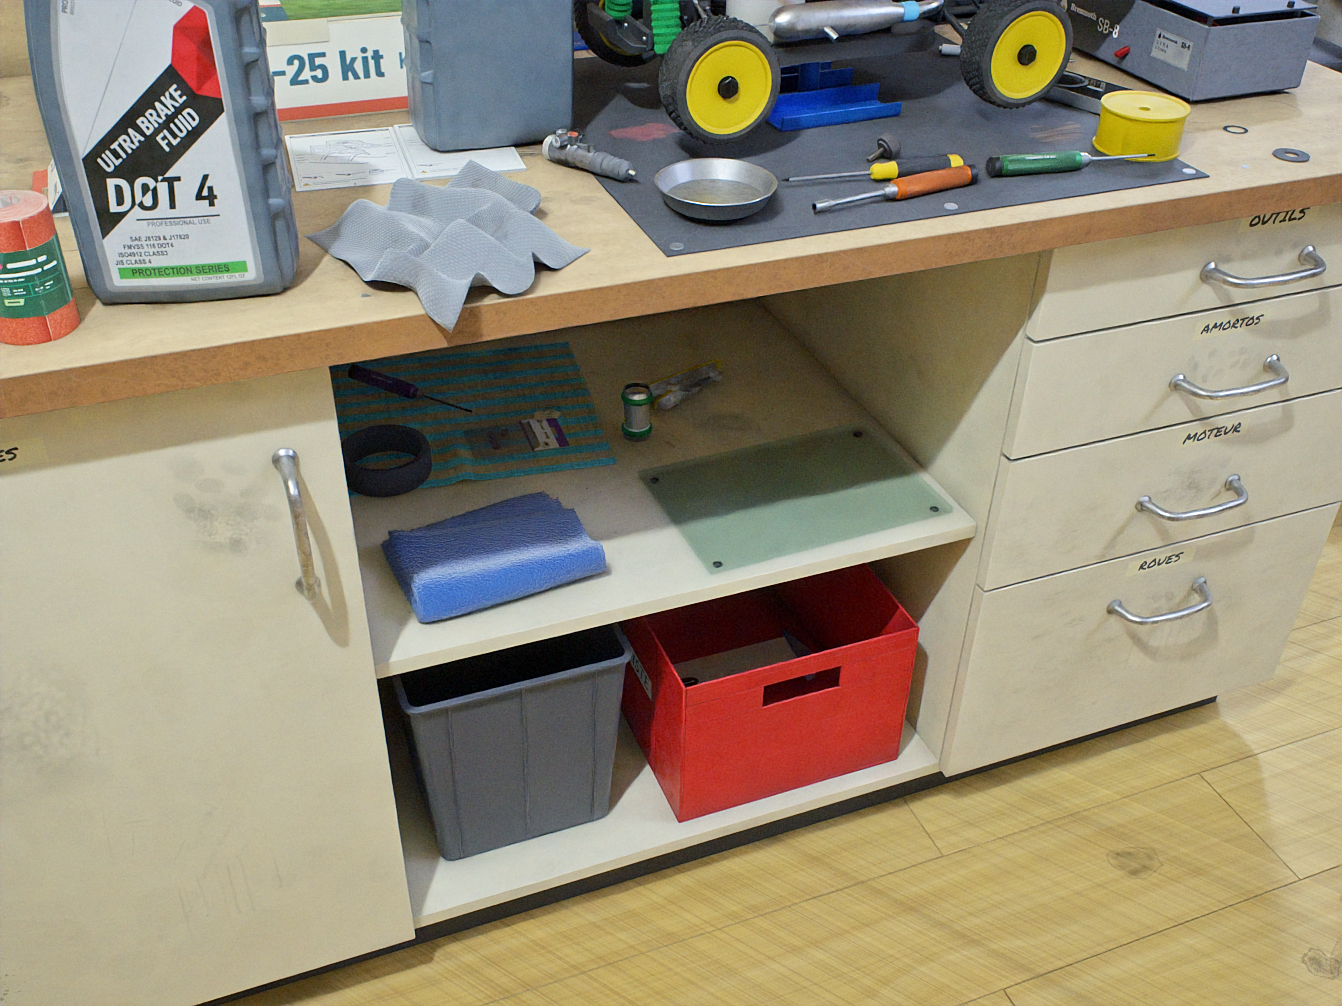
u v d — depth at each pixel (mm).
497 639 1281
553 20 1217
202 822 1230
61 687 1090
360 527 1419
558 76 1249
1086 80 1440
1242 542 1604
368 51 1312
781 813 1590
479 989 1492
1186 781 1775
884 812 1719
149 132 909
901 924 1576
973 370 1397
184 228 953
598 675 1404
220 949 1333
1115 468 1438
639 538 1414
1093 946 1556
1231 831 1705
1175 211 1218
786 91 1415
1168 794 1755
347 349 983
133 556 1048
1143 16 1456
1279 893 1626
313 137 1287
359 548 1389
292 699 1188
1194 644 1690
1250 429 1488
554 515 1409
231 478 1042
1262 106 1429
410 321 989
